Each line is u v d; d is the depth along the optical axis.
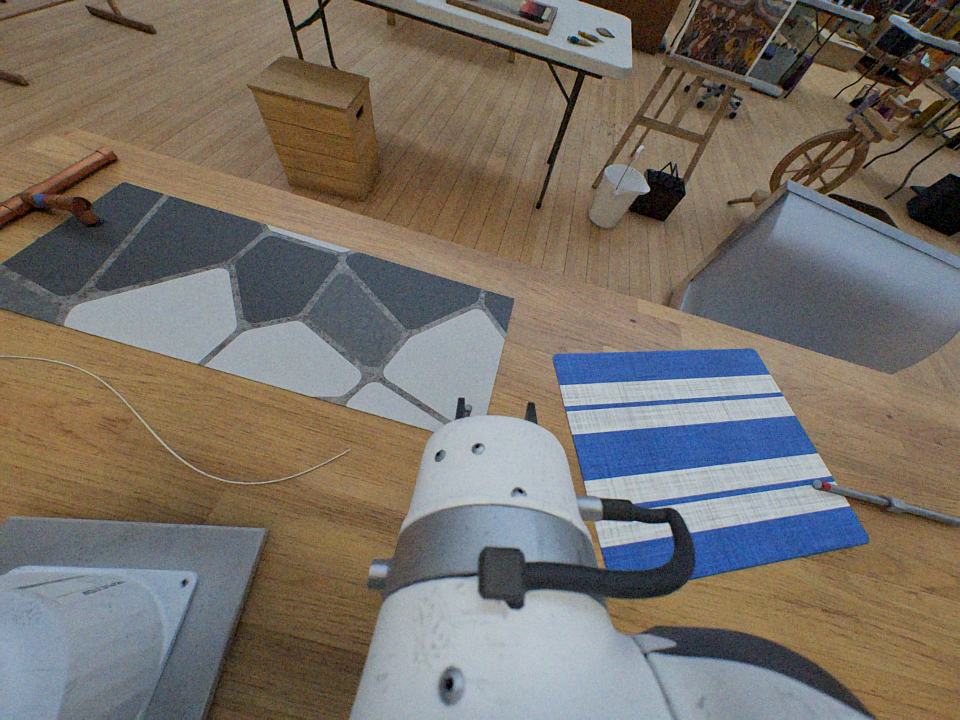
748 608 0.309
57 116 1.620
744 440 0.401
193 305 0.364
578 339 0.437
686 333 0.477
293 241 0.435
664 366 0.437
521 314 0.441
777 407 0.435
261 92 1.297
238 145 1.743
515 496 0.112
